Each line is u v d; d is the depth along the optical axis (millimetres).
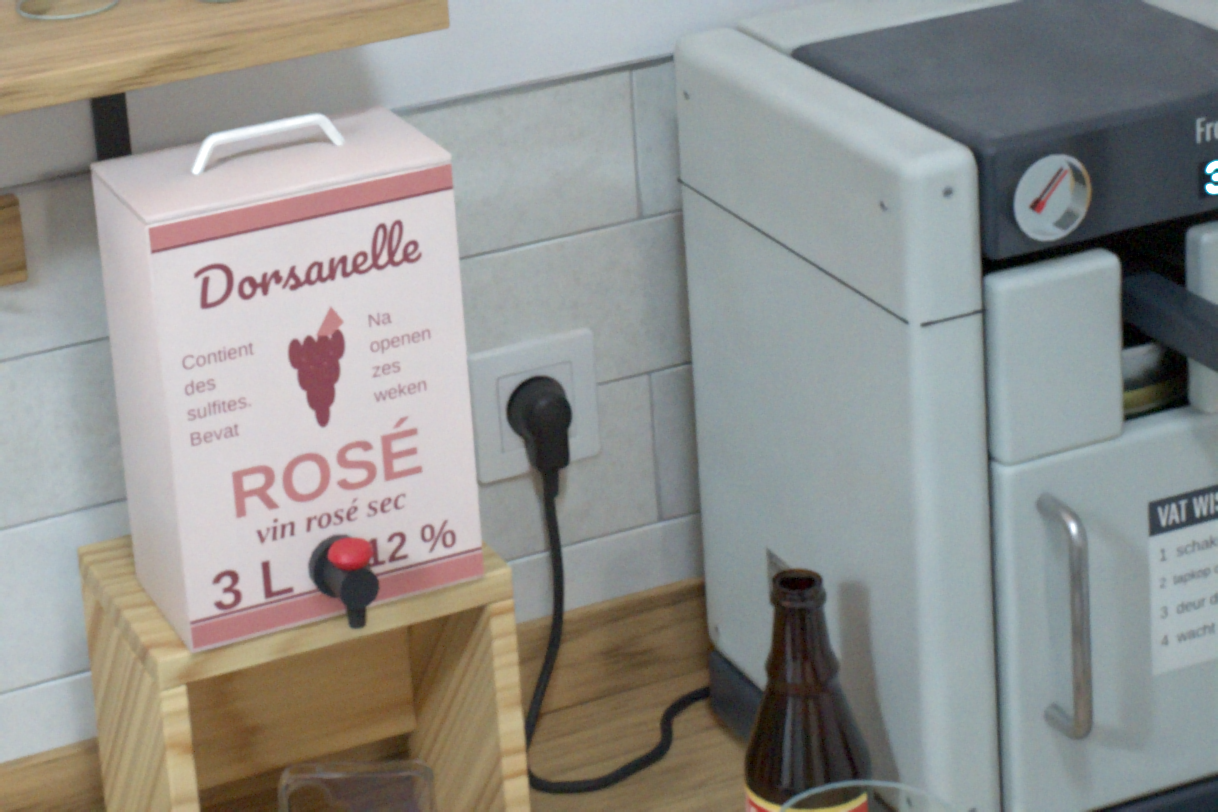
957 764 1653
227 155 1621
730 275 1774
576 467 1928
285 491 1602
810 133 1650
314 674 1789
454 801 1782
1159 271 1766
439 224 1600
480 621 1686
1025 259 1710
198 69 1580
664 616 1966
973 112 1621
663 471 1952
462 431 1632
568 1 1858
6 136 1748
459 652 1728
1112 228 1610
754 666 1839
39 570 1810
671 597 1964
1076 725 1631
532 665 1938
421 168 1589
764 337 1747
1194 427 1655
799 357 1709
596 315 1908
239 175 1589
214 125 1793
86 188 1767
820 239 1661
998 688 1664
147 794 1674
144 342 1584
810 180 1659
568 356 1901
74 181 1762
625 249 1905
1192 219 1786
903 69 1698
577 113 1872
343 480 1613
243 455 1589
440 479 1634
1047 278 1599
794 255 1693
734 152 1741
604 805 1842
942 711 1643
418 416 1621
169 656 1606
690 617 1973
